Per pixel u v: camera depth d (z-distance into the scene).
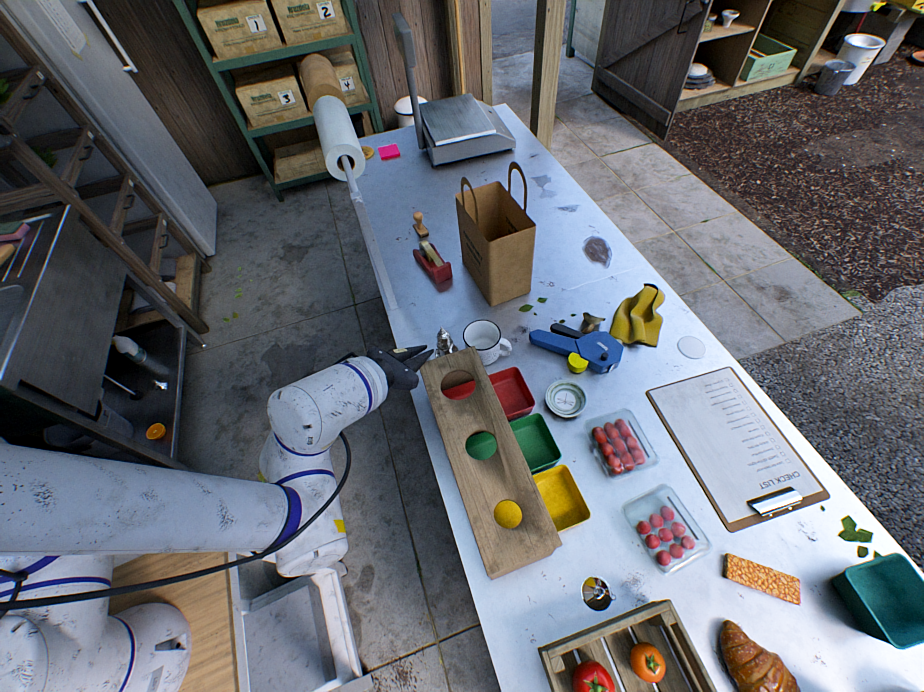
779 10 3.436
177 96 2.617
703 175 2.813
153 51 2.410
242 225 2.809
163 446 1.660
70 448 1.509
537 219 1.296
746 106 3.306
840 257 2.295
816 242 2.375
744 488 0.786
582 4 3.616
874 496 1.566
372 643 1.399
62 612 0.563
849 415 1.759
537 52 1.744
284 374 2.069
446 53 2.958
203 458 1.832
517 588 0.718
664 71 2.790
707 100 3.329
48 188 1.484
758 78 3.338
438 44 2.896
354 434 1.854
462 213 1.015
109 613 0.767
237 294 2.419
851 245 2.344
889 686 0.611
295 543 0.551
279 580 1.529
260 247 2.660
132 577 0.801
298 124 2.580
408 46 1.217
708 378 0.928
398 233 1.299
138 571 0.806
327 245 2.628
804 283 2.200
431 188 1.429
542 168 1.457
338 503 0.627
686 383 0.924
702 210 2.598
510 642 0.674
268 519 0.507
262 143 2.912
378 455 1.790
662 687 0.623
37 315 1.206
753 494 0.779
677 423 0.871
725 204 2.619
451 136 1.423
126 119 2.023
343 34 2.322
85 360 1.338
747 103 3.334
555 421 0.896
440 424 0.764
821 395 1.821
